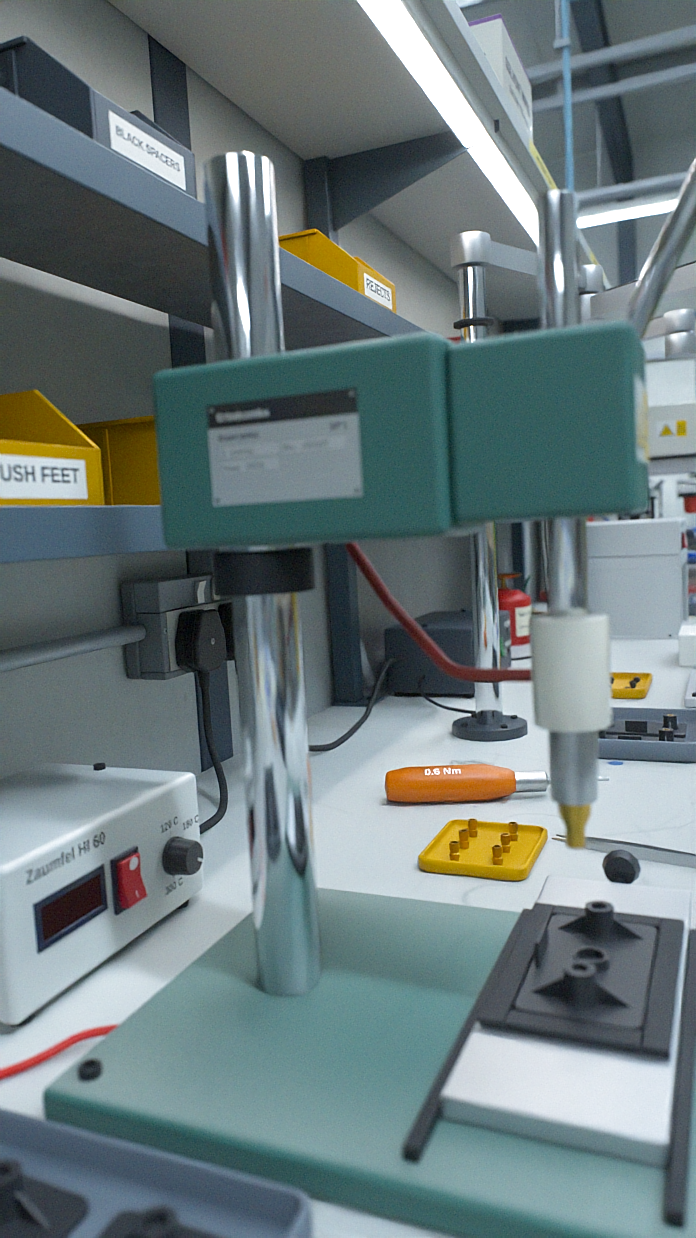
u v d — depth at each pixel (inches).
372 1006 16.14
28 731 26.83
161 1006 16.54
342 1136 12.74
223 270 15.42
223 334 15.57
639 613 64.63
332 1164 12.24
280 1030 15.53
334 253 32.89
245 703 16.29
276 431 14.63
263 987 16.86
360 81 36.65
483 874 23.06
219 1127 13.08
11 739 26.19
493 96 38.61
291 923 16.50
